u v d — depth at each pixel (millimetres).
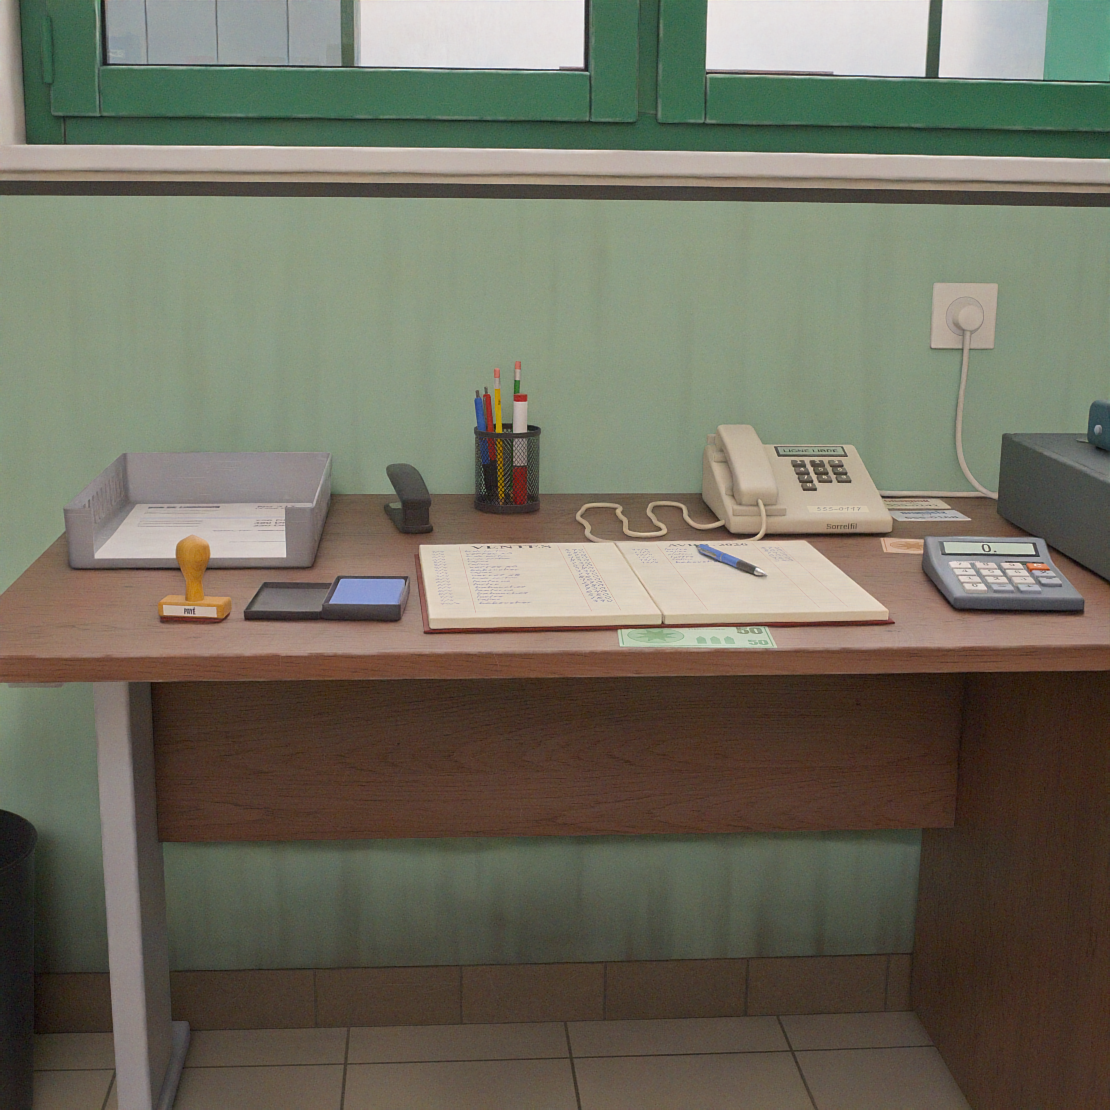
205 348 2056
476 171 2015
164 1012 2060
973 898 2028
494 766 2036
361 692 2002
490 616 1481
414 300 2063
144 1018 1927
